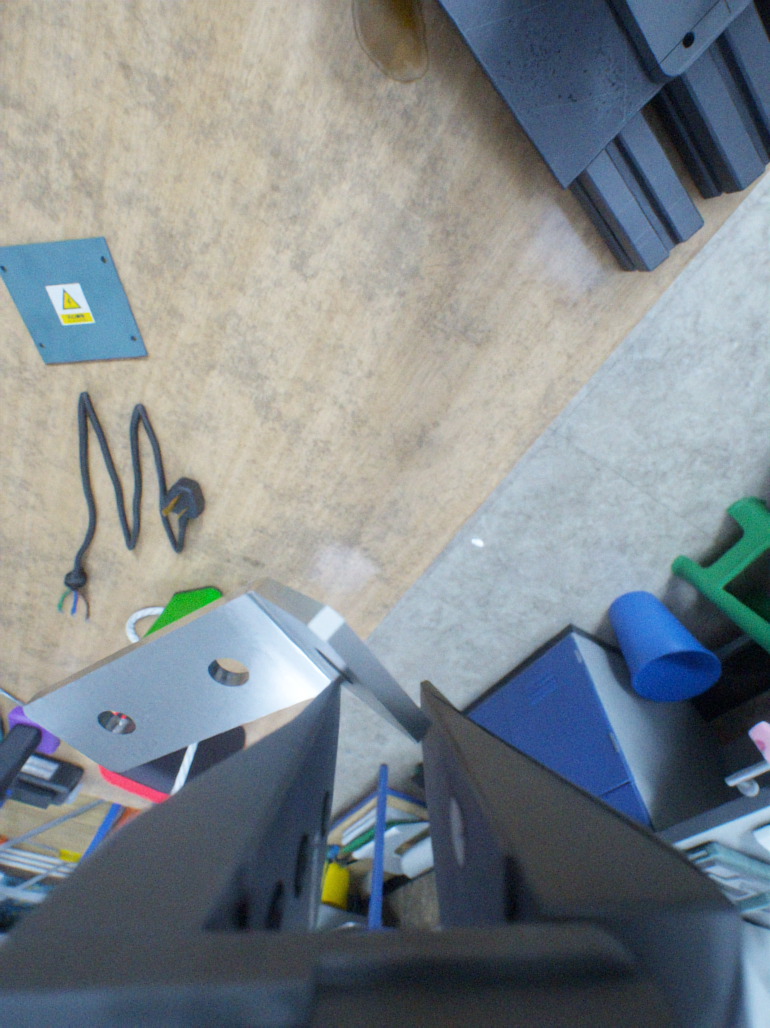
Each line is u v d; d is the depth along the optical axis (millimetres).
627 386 1191
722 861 918
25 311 347
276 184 297
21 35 263
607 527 1446
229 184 298
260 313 342
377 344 351
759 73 229
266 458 412
